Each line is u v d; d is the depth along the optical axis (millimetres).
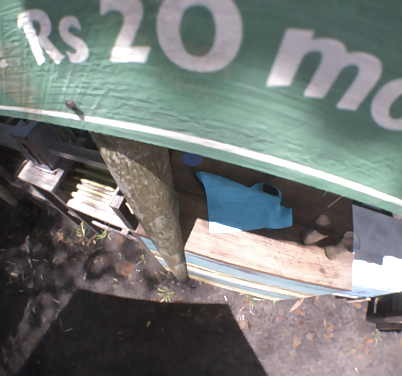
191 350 1161
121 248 1509
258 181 750
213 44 76
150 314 1278
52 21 77
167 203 322
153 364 1104
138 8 68
